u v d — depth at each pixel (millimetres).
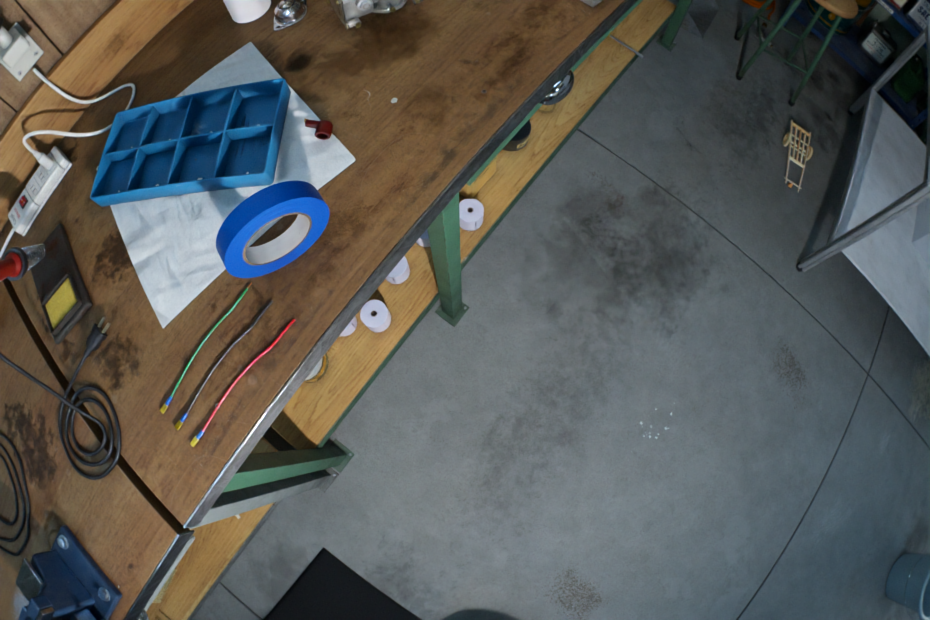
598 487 1342
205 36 651
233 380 534
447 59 623
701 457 1352
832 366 1400
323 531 1320
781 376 1398
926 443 1321
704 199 1527
